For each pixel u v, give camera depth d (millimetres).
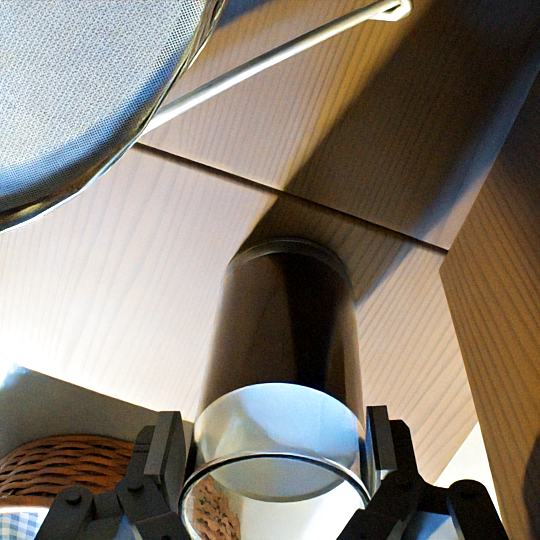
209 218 342
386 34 295
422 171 325
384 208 335
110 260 355
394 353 376
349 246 346
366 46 298
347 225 341
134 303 367
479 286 296
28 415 518
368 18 268
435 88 306
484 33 292
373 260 349
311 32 272
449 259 339
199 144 324
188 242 348
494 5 285
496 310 273
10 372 498
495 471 232
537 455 210
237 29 297
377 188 331
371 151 322
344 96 310
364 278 354
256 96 312
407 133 317
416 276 353
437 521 204
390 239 343
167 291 363
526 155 288
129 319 372
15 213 265
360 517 191
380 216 338
